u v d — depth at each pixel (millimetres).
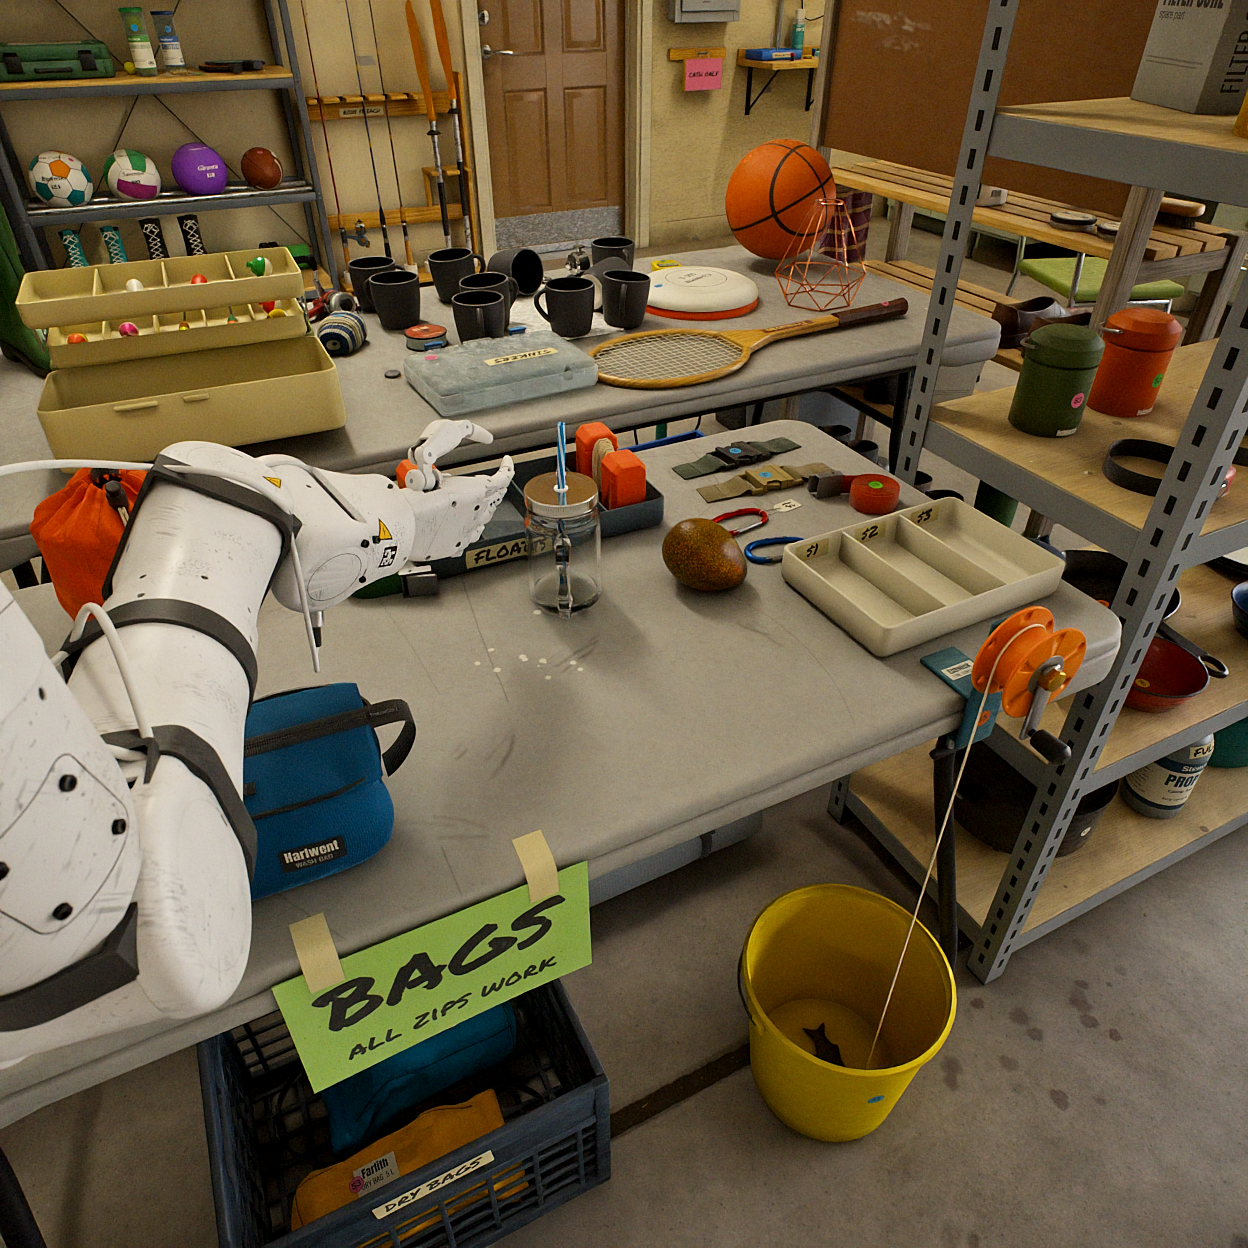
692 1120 1223
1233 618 1404
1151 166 826
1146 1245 1103
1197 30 933
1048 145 913
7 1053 299
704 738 778
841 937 1286
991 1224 1122
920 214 5416
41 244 3763
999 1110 1234
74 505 819
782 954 1287
